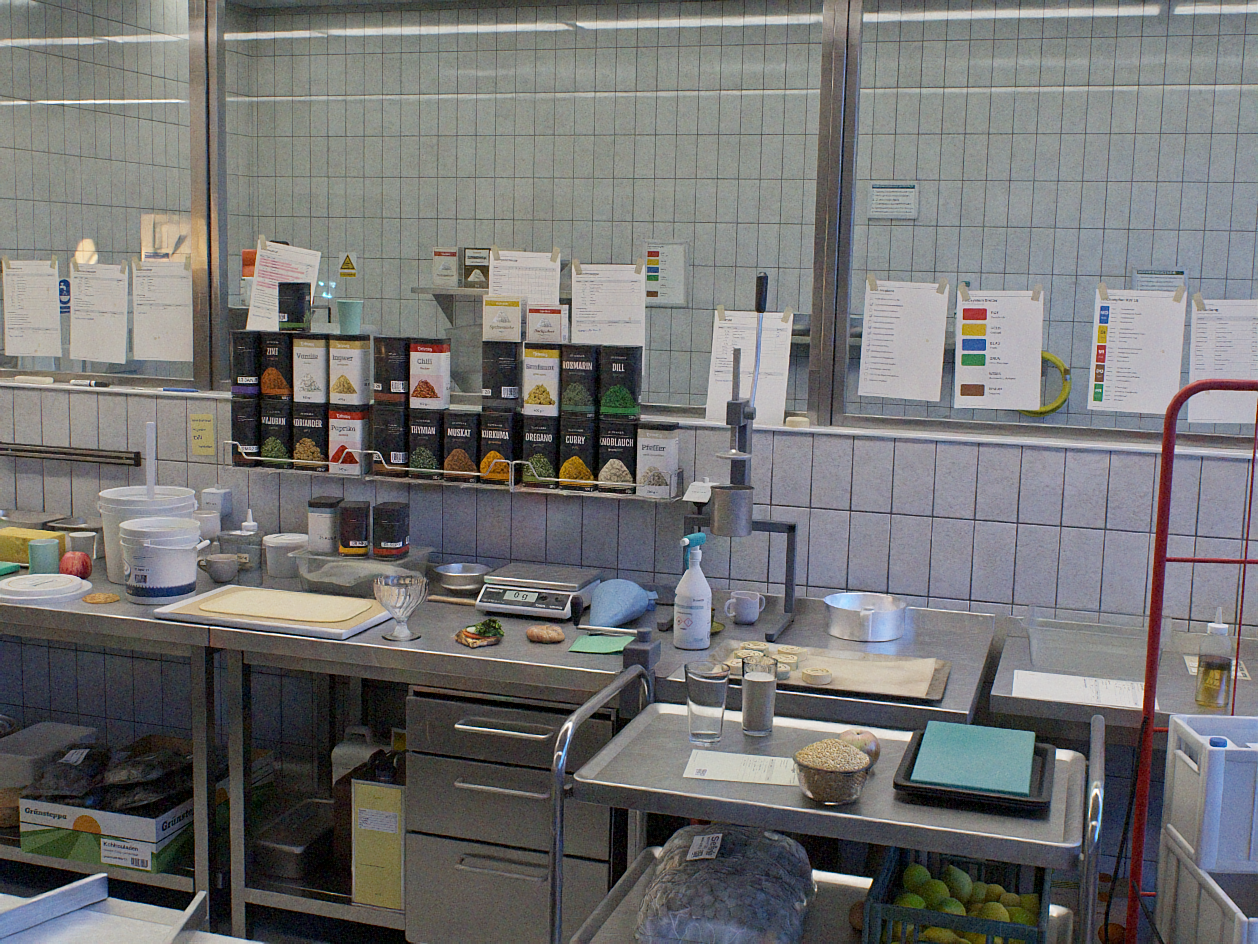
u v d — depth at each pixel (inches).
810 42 267.29
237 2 294.65
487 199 290.34
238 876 143.94
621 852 133.81
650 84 277.39
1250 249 248.89
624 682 113.32
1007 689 125.41
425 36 290.17
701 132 275.51
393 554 153.12
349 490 166.09
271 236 306.14
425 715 134.47
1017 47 256.51
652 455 150.45
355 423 160.62
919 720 119.95
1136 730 121.96
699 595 135.07
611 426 151.52
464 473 155.90
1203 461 137.80
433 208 294.12
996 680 128.12
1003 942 96.05
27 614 146.50
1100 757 97.30
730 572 153.43
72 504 178.09
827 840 138.17
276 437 163.85
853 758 98.93
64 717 182.36
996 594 145.23
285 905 142.37
